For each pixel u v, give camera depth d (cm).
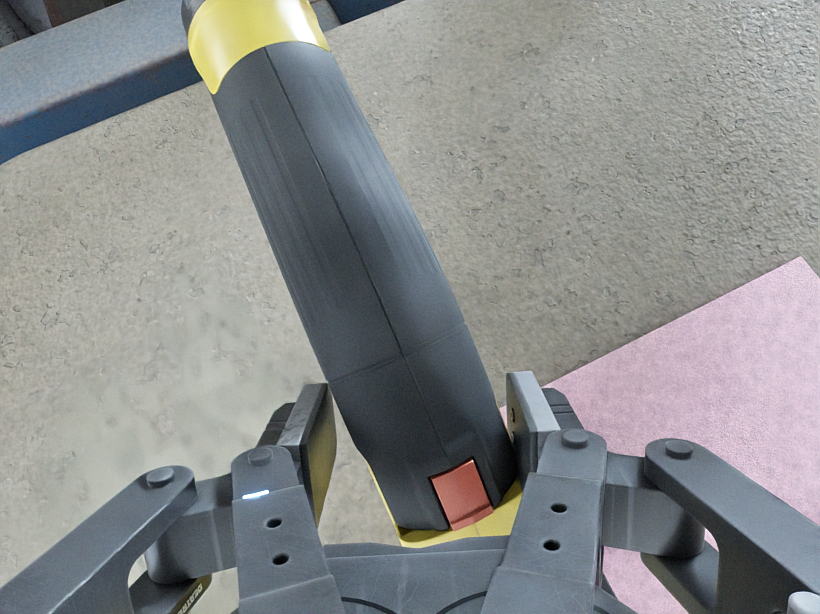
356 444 14.8
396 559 9.2
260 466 11.9
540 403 14.1
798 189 29.0
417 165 30.4
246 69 16.0
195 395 26.4
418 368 13.6
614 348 26.5
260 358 27.0
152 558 11.5
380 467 14.3
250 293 28.2
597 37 33.0
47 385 26.9
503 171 30.1
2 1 64.5
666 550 11.4
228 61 16.4
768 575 8.7
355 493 24.7
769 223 28.4
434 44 33.3
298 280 14.4
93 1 60.8
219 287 28.4
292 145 14.9
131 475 25.3
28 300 28.6
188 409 26.3
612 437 24.7
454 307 14.7
